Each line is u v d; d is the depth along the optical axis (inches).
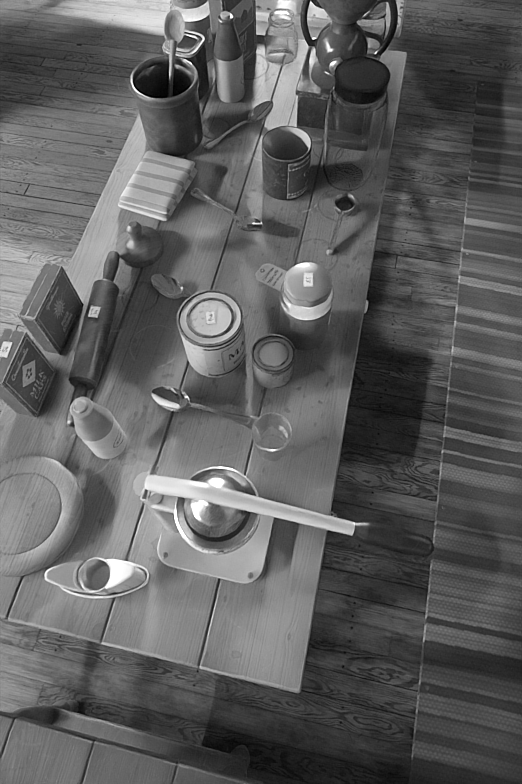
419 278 80.83
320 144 49.72
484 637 59.87
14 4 112.05
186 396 38.92
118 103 98.48
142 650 32.22
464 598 61.62
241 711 57.40
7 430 38.37
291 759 55.51
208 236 45.54
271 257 44.51
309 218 46.19
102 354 39.52
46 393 39.44
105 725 50.28
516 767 54.73
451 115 95.68
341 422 38.20
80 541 34.99
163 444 37.71
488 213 85.73
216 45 48.23
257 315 42.13
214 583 33.77
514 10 108.35
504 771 54.61
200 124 48.77
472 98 97.47
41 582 33.95
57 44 106.13
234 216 45.86
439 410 71.72
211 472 29.19
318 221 46.04
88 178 90.65
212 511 26.42
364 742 56.03
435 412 71.60
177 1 49.98
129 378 39.96
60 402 39.24
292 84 53.59
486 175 89.19
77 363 38.33
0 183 90.52
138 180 46.88
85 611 33.18
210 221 46.24
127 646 32.33
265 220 46.20
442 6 109.29
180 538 34.42
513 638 59.77
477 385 72.97
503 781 54.25
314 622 60.99
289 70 54.50
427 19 107.54
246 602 33.25
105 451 35.88
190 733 56.63
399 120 95.35
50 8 111.23
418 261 82.17
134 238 43.17
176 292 43.07
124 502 36.02
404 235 84.35
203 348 35.91
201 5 50.43
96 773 34.91
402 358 75.13
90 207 87.90
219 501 25.40
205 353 36.51
